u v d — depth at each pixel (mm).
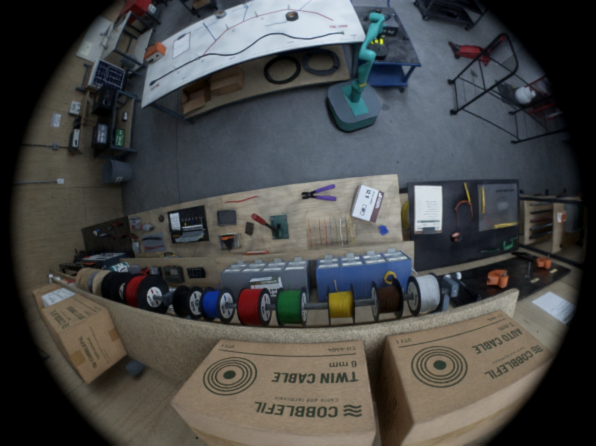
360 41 1088
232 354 330
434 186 1160
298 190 1294
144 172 2538
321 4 1056
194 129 2316
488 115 1655
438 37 1581
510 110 1531
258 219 936
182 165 2406
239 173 2293
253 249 1395
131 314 444
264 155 2220
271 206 1335
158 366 464
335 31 1097
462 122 1768
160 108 1652
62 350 280
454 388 160
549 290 456
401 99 1879
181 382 500
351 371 259
